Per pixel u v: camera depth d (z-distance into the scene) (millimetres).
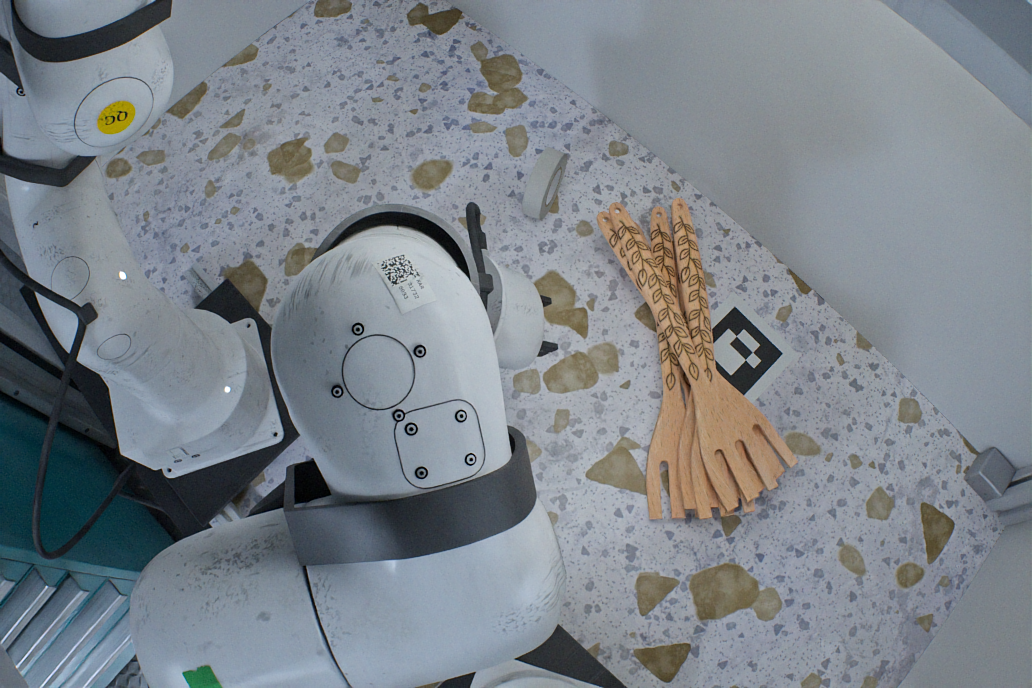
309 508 244
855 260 680
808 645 651
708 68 652
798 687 637
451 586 245
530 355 545
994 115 434
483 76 868
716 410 677
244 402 649
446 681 626
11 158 448
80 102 308
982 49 172
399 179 822
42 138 447
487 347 255
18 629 826
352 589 245
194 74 860
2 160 444
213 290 754
